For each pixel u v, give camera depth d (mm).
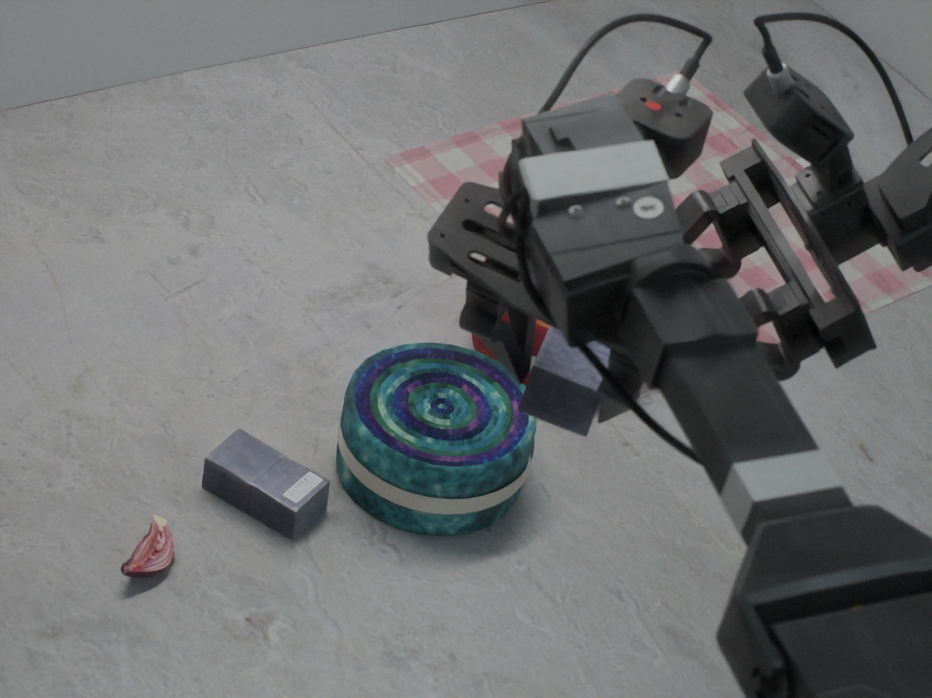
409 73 1879
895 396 1643
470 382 1480
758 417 858
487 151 1805
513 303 1061
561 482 1512
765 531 806
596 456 1538
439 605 1405
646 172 939
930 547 816
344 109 1821
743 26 2036
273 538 1427
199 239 1657
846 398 1632
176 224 1667
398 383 1471
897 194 1126
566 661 1384
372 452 1426
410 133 1809
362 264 1664
